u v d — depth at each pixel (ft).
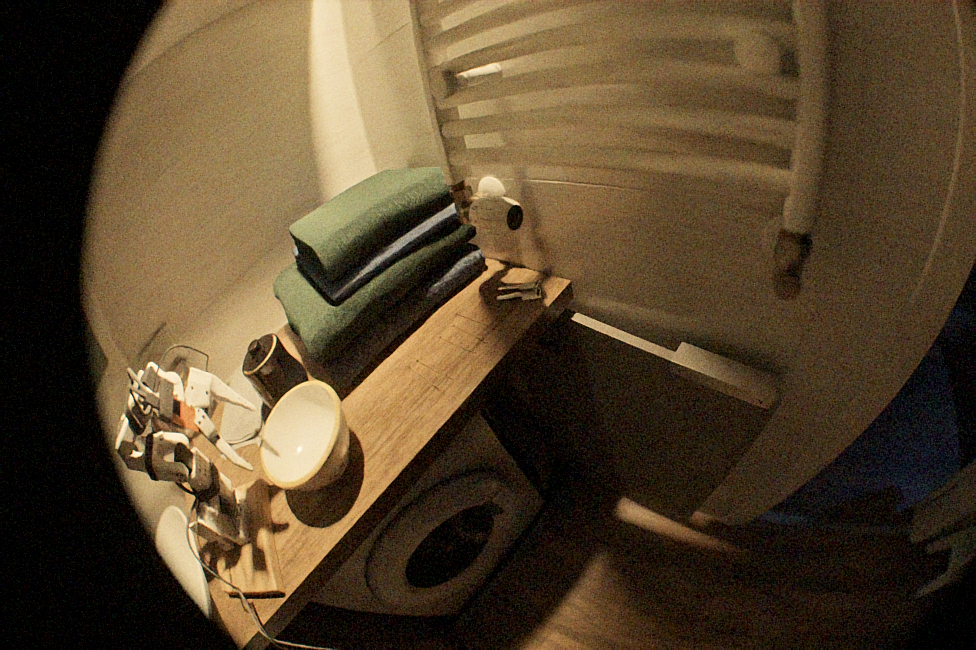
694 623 1.701
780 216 0.946
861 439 2.791
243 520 0.465
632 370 1.648
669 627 1.732
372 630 0.923
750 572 2.029
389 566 1.140
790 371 1.259
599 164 0.949
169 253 0.727
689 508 2.330
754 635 1.310
